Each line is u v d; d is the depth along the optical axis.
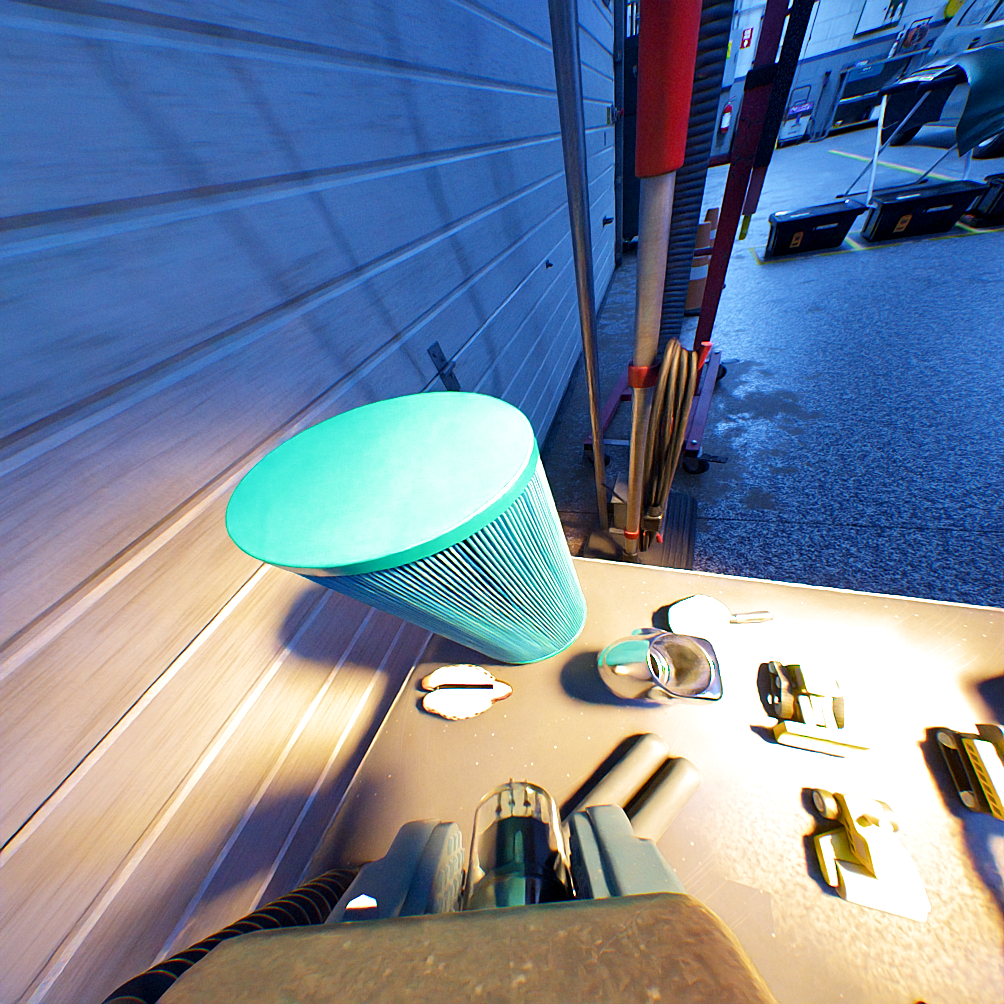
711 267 0.859
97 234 0.240
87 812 0.260
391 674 0.588
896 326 1.509
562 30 0.257
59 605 0.241
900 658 0.279
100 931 0.273
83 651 0.251
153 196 0.265
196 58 0.280
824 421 1.180
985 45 2.279
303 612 0.418
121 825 0.279
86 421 0.244
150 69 0.257
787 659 0.293
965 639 0.279
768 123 0.609
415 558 0.107
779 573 0.840
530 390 1.142
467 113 0.652
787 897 0.207
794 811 0.230
